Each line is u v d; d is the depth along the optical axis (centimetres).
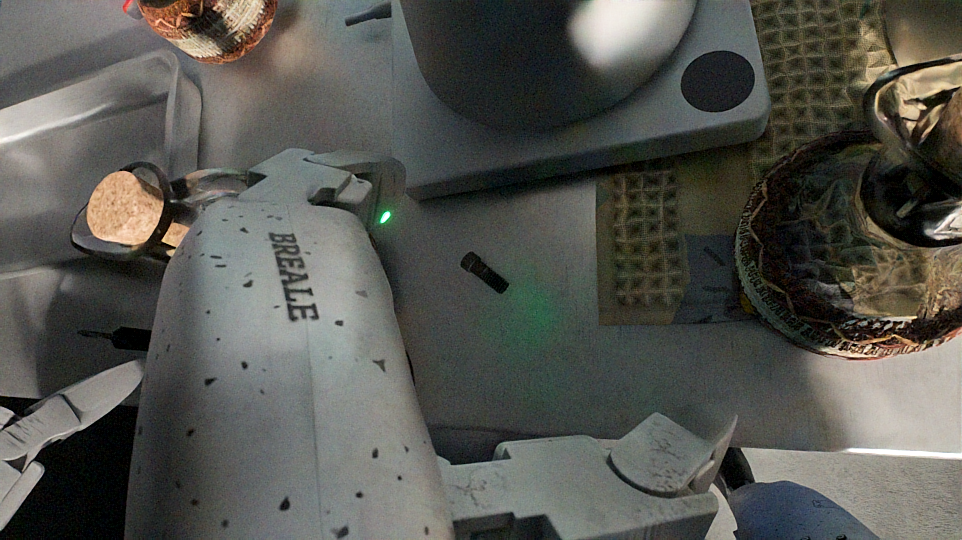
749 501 51.6
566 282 27.5
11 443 18.7
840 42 25.5
